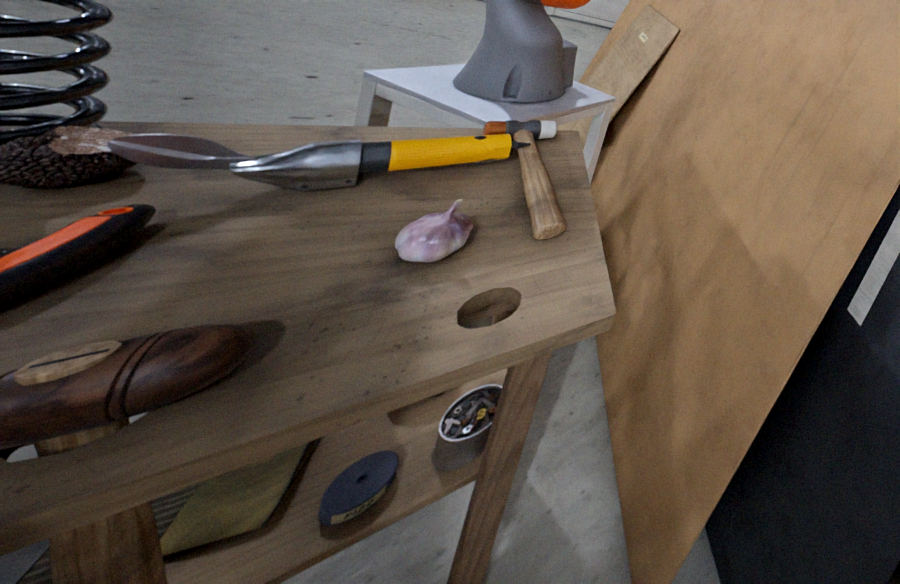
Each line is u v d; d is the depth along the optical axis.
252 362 0.242
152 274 0.266
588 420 0.803
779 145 0.834
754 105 0.958
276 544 0.388
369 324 0.285
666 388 0.745
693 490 0.615
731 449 0.603
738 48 1.132
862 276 0.664
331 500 0.414
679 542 0.593
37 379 0.184
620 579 0.617
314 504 0.420
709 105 1.099
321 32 1.924
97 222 0.262
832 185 0.696
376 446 0.478
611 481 0.725
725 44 1.195
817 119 0.793
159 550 0.241
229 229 0.311
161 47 1.392
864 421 0.580
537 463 0.711
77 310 0.235
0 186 0.281
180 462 0.197
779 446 0.663
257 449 0.216
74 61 0.305
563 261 0.402
